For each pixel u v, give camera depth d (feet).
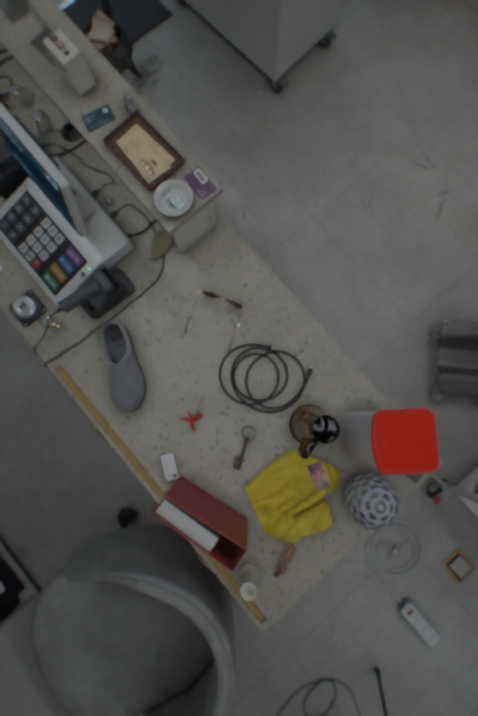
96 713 4.613
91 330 3.903
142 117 3.513
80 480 6.616
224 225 4.025
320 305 6.952
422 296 6.970
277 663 6.298
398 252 7.061
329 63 7.480
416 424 2.733
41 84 3.593
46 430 6.709
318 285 6.993
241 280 3.960
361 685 6.258
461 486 5.879
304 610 6.384
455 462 6.647
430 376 6.811
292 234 7.099
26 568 6.458
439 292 6.978
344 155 7.270
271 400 3.825
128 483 6.610
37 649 4.710
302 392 3.815
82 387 3.840
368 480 3.417
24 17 3.669
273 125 7.338
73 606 4.741
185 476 3.745
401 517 6.547
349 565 6.462
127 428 3.795
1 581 6.031
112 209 4.045
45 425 6.718
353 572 6.450
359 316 6.930
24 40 3.643
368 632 6.347
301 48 6.844
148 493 6.592
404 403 6.759
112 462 6.649
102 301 3.882
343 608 6.388
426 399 6.766
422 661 6.298
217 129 7.329
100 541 4.738
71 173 3.872
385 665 6.291
